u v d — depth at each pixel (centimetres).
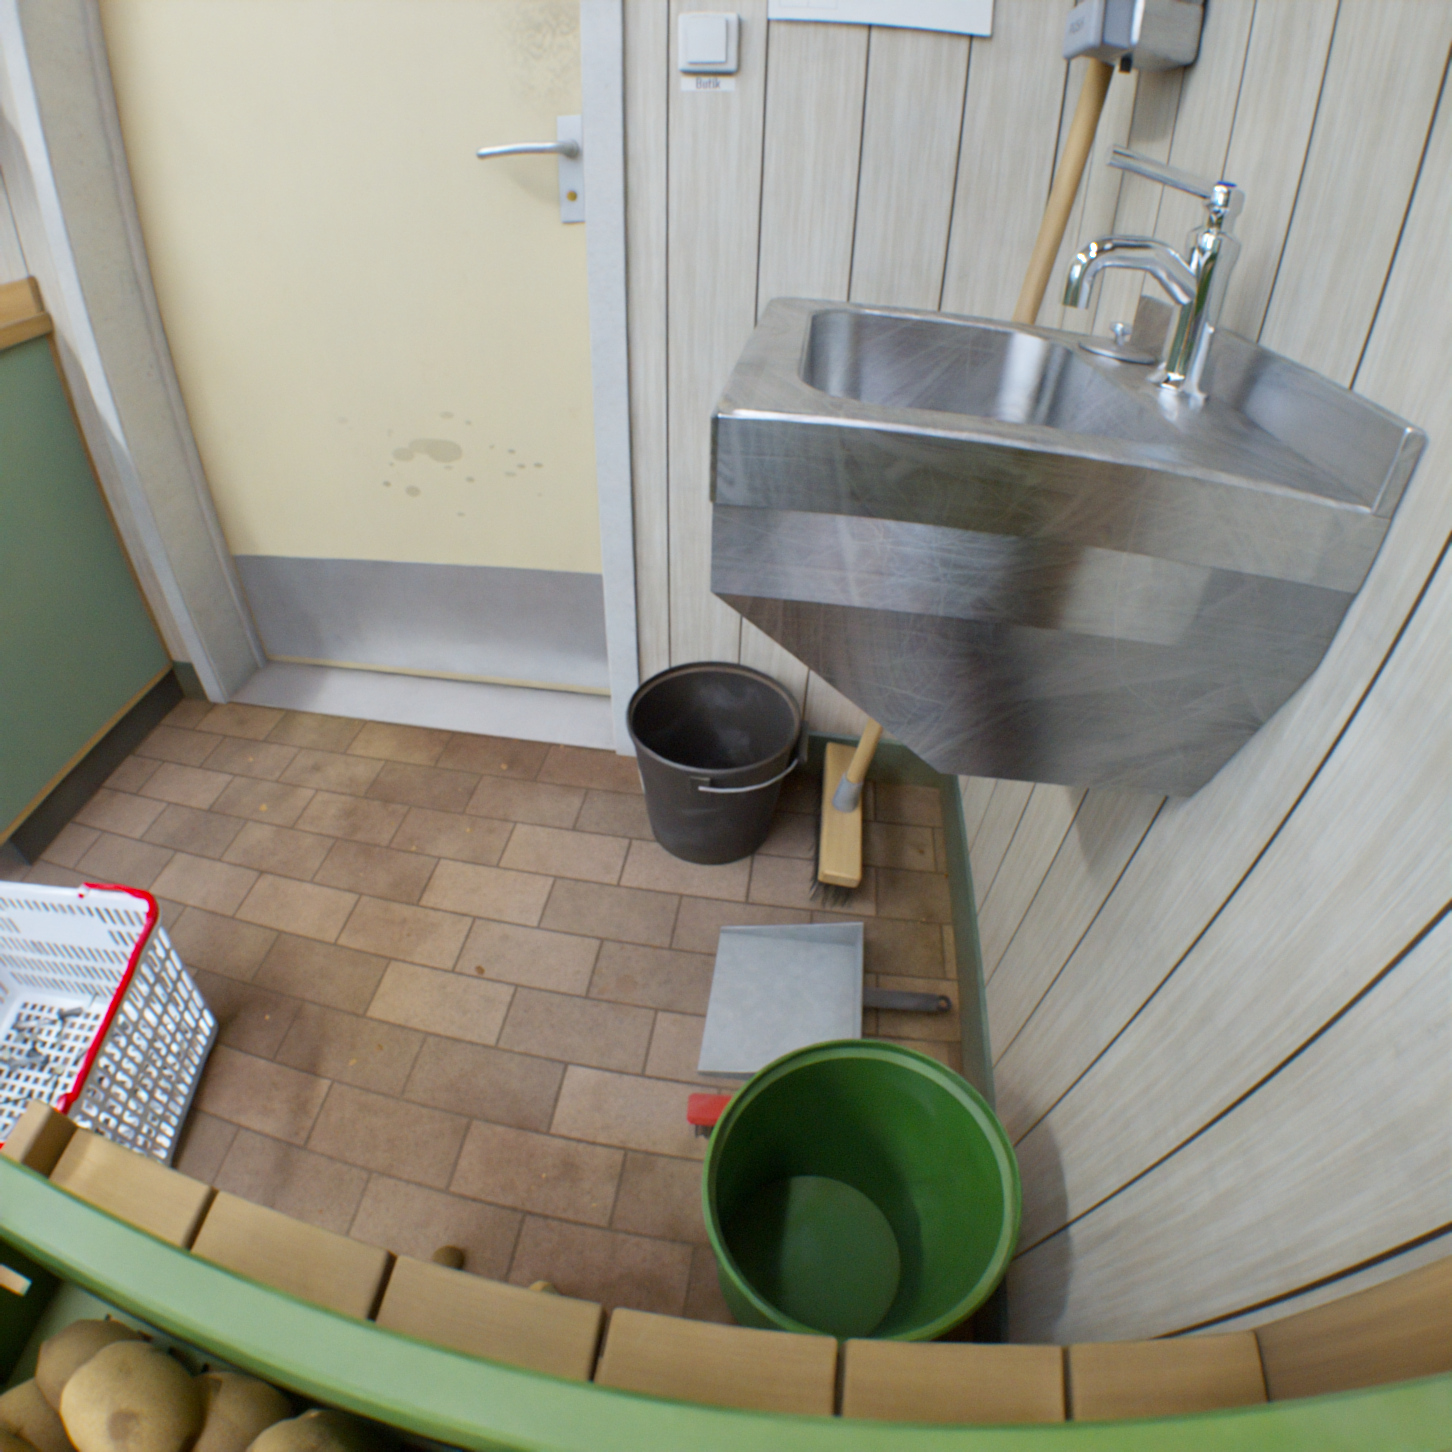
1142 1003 51.7
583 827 128.8
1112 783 49.1
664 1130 87.9
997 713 44.5
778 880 120.7
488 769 139.5
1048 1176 61.4
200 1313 12.6
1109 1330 43.0
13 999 90.4
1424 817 26.7
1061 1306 51.3
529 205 98.1
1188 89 46.9
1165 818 53.0
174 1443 16.1
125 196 96.7
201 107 89.0
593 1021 100.0
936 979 105.8
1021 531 34.3
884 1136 71.0
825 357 61.3
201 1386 18.9
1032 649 39.1
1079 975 64.6
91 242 94.0
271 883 115.4
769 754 128.6
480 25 81.3
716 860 121.7
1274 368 37.9
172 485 127.2
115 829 122.0
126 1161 29.1
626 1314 26.8
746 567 38.2
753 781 109.4
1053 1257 55.6
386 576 144.9
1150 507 32.2
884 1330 61.2
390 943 108.2
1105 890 62.2
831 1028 99.4
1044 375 58.5
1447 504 25.9
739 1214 79.1
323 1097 87.7
